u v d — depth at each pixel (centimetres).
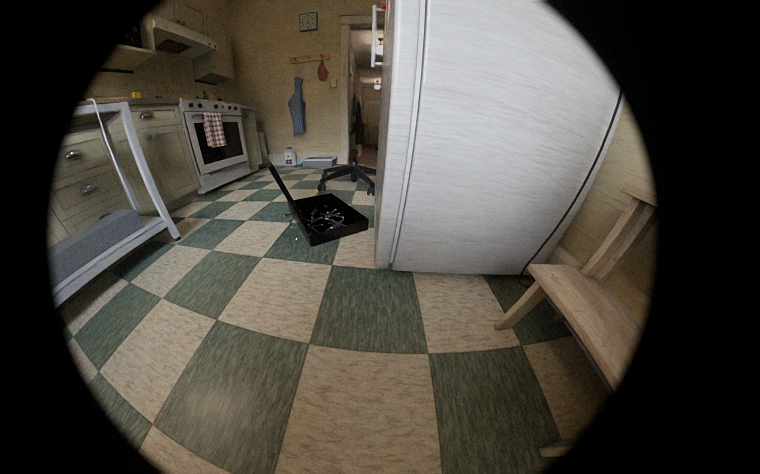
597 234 29.5
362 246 73.5
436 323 42.7
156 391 21.0
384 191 41.5
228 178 160.1
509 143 29.8
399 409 25.8
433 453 18.2
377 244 51.3
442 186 38.5
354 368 33.5
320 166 225.5
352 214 95.3
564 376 23.1
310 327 42.0
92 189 46.5
